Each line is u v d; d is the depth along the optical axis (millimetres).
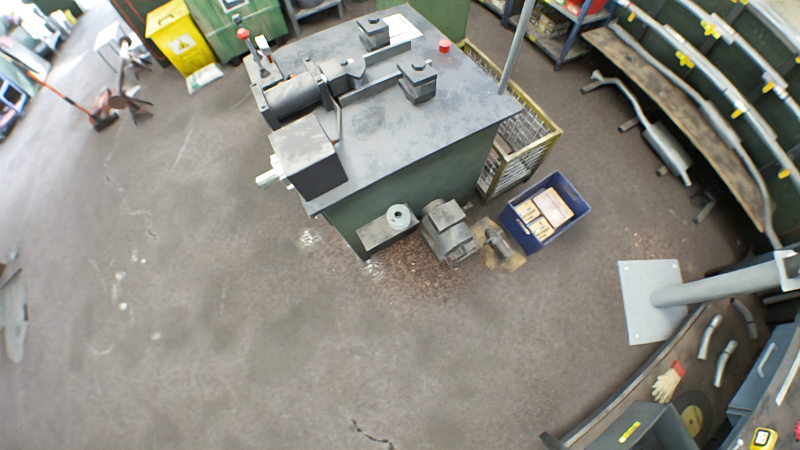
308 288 1546
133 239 1648
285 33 2220
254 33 2063
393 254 1617
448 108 910
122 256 1602
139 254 1609
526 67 2180
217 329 1453
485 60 1489
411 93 881
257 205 1732
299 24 2437
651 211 1708
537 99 2046
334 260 1605
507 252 1492
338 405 1327
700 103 1468
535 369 1383
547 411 1301
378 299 1526
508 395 1339
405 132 874
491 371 1386
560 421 1278
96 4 3349
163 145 1937
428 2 1242
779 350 600
